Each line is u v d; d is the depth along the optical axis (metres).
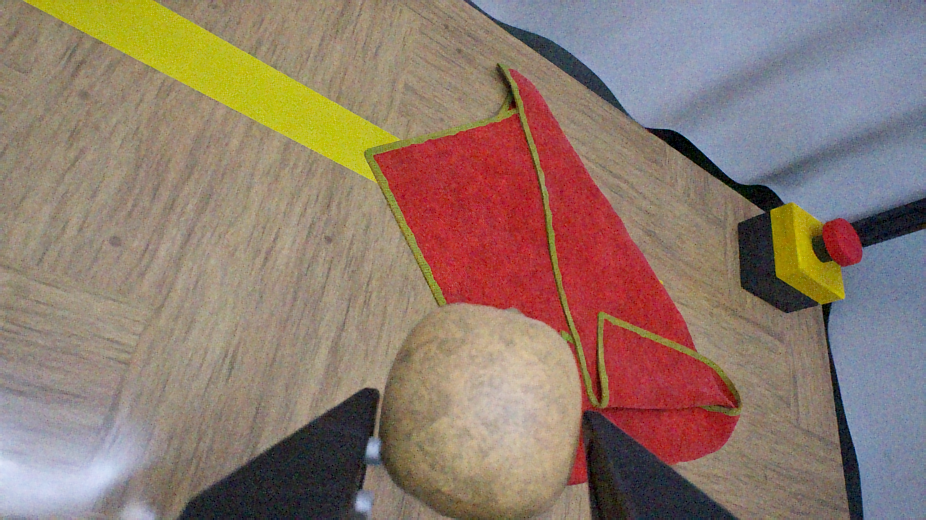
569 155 0.442
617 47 0.496
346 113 0.359
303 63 0.353
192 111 0.306
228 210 0.300
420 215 0.364
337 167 0.344
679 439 0.419
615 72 0.514
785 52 0.455
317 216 0.327
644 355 0.432
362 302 0.326
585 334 0.407
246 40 0.337
